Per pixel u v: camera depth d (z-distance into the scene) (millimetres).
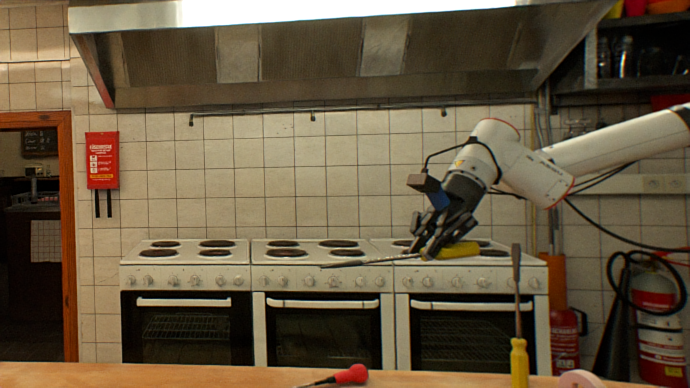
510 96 3213
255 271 2800
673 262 3054
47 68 3595
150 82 3324
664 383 3031
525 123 3207
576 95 3173
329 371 1442
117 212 3521
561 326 3034
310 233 3372
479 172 1180
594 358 3198
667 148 1240
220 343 3304
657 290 3016
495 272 2659
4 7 3570
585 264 3189
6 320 5094
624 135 1247
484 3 2489
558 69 3058
